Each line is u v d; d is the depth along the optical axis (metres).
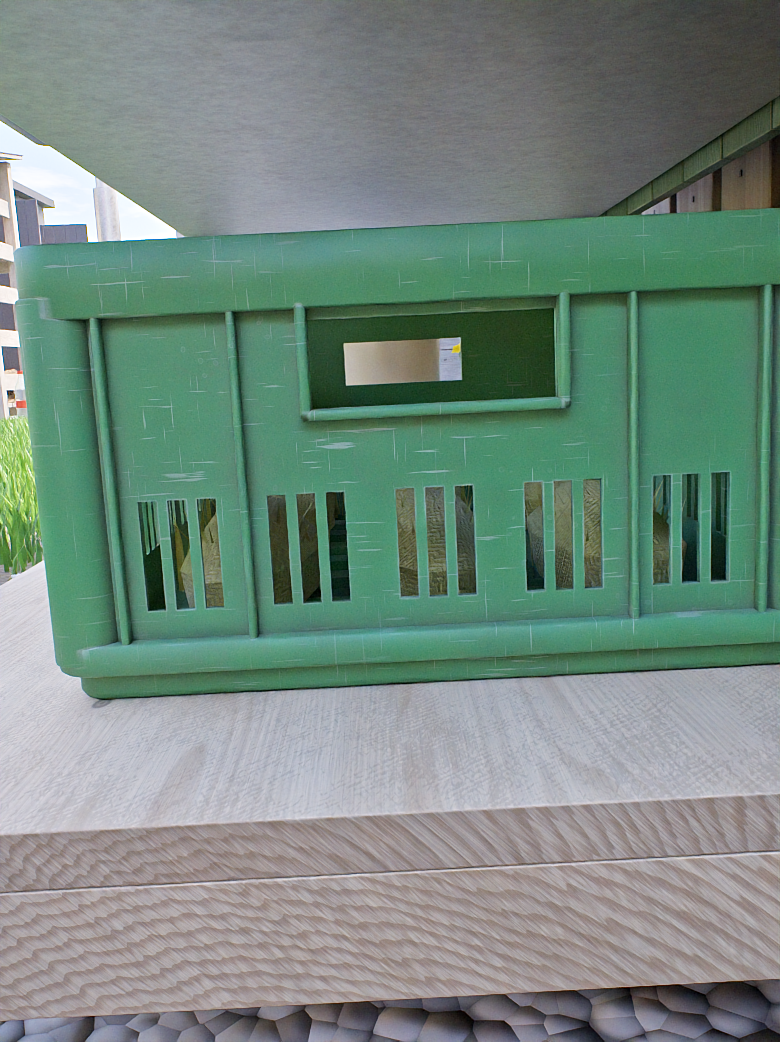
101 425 0.335
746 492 0.349
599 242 0.326
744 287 0.336
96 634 0.348
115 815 0.266
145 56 0.551
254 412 0.341
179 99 0.640
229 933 0.264
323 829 0.259
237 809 0.266
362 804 0.265
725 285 0.330
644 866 0.263
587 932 0.266
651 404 0.343
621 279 0.328
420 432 0.343
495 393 0.722
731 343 0.340
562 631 0.349
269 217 1.156
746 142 0.794
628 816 0.260
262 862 0.261
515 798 0.264
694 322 0.338
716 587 0.355
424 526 0.349
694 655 0.359
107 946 0.264
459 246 0.326
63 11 0.477
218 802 0.271
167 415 0.341
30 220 9.828
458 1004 0.352
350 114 0.700
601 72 0.627
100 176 0.872
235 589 0.352
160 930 0.264
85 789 0.283
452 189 1.029
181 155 0.805
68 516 0.340
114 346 0.337
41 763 0.304
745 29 0.556
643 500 0.349
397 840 0.260
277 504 0.454
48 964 0.265
